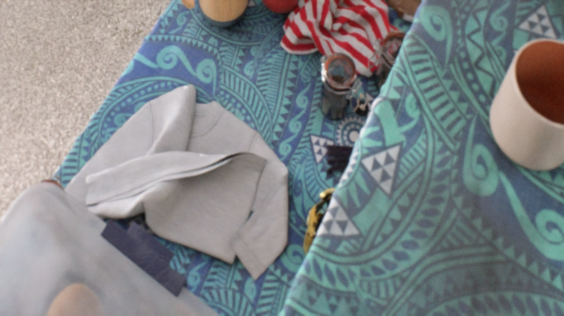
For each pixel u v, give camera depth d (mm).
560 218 629
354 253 620
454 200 642
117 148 1077
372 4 1198
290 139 1076
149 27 2231
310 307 598
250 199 1023
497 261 612
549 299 593
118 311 952
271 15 1200
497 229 626
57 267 987
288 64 1147
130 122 1101
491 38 733
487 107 691
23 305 962
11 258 996
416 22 750
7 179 1977
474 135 675
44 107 2094
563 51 637
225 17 1154
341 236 630
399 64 722
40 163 1998
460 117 686
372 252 620
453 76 711
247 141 1075
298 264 975
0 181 1974
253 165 1044
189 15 1207
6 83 2144
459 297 597
